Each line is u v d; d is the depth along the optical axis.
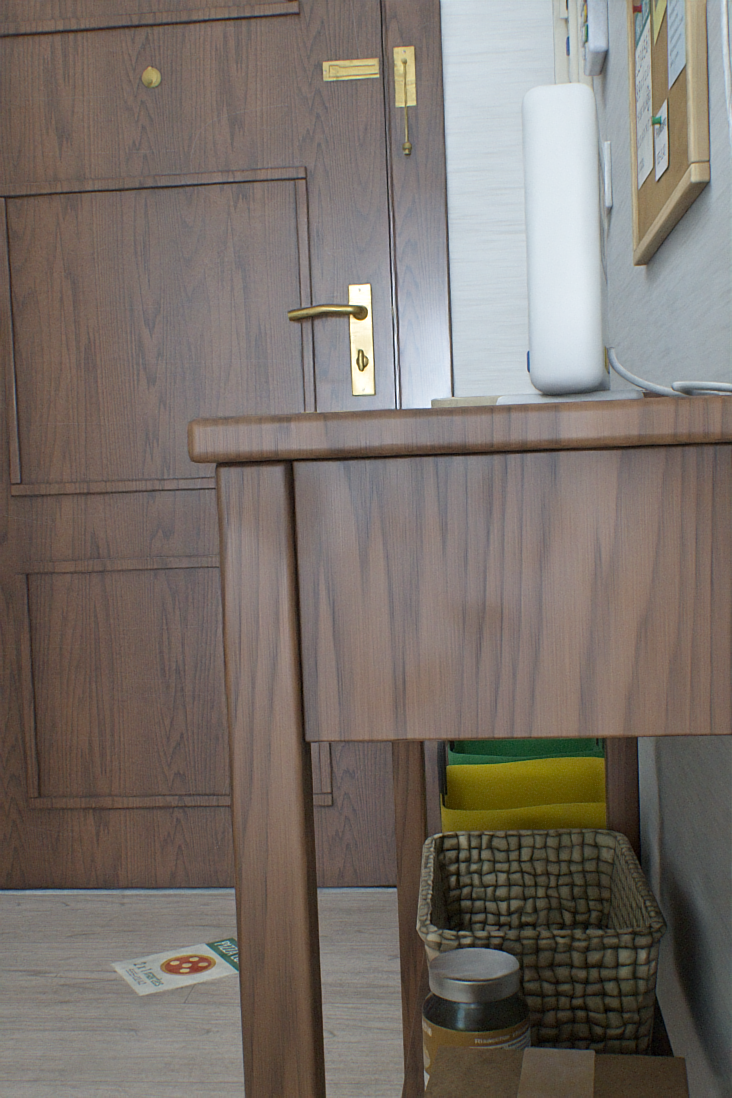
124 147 2.350
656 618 0.585
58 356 2.389
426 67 2.265
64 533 2.411
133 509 2.395
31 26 2.343
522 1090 0.853
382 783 2.384
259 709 0.597
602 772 1.729
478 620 0.593
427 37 2.261
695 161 0.955
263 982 0.606
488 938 1.079
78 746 2.437
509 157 2.277
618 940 1.070
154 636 2.407
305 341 2.333
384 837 2.391
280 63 2.311
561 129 0.639
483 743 2.014
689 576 0.582
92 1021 1.876
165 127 2.340
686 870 1.216
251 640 0.596
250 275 2.343
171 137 2.340
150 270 2.361
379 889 2.397
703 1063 1.145
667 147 1.107
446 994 0.990
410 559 0.594
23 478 2.411
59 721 2.437
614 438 0.563
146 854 2.438
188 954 2.116
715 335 0.957
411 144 2.262
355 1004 1.899
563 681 0.591
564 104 0.638
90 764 2.437
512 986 0.994
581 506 0.584
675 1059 0.889
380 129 2.302
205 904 2.360
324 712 0.603
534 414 0.566
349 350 2.335
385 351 2.328
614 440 0.564
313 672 0.602
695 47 0.949
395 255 2.293
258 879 0.603
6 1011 1.923
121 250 2.363
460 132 2.283
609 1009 1.086
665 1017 1.430
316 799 2.390
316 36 2.302
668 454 0.579
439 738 0.598
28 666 2.427
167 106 2.337
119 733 2.427
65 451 2.400
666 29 1.098
